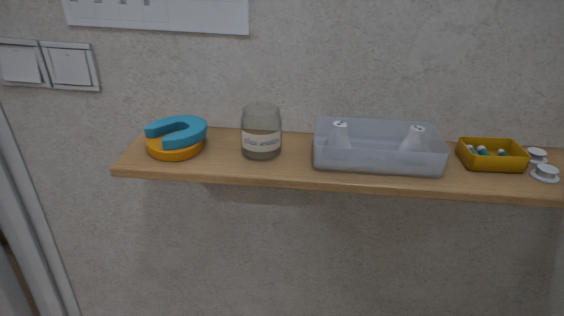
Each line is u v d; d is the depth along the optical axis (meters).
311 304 0.918
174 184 0.769
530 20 0.567
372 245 0.809
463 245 0.790
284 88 0.648
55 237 0.869
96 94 0.681
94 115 0.703
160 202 0.795
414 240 0.793
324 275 0.865
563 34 0.574
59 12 0.614
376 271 0.846
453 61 0.604
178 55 0.633
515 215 0.742
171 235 0.839
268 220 0.797
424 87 0.629
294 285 0.889
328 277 0.868
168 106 0.682
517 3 0.557
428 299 0.877
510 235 0.767
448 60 0.604
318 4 0.577
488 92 0.625
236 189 0.763
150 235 0.844
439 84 0.624
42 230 0.854
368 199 0.750
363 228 0.788
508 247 0.783
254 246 0.838
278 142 0.584
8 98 0.699
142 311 0.980
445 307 0.886
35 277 0.934
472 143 0.628
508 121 0.647
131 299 0.959
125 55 0.641
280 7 0.583
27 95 0.693
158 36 0.620
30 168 0.776
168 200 0.791
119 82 0.666
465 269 0.822
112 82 0.667
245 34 0.603
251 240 0.829
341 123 0.588
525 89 0.618
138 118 0.699
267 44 0.613
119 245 0.867
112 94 0.679
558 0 0.552
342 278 0.866
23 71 0.656
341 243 0.813
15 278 0.925
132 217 0.821
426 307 0.891
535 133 0.654
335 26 0.591
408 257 0.818
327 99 0.652
